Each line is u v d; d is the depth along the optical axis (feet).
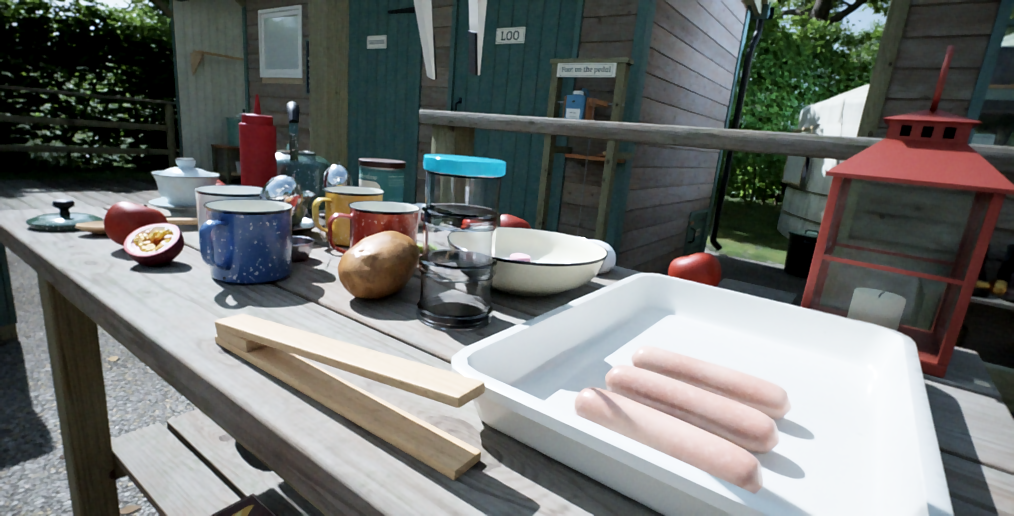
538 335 1.286
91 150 18.858
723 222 23.360
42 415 4.839
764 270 14.085
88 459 2.761
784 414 1.116
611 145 8.636
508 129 3.431
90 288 1.597
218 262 1.731
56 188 16.589
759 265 14.688
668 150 11.311
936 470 0.801
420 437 0.944
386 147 13.392
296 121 2.940
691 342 1.582
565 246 2.270
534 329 1.271
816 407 1.233
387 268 1.631
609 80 9.439
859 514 0.866
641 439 0.956
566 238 2.274
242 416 1.047
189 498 2.593
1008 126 11.041
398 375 0.919
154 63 22.509
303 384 1.095
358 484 0.841
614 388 1.148
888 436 1.060
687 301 1.817
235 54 21.500
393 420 0.991
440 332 1.501
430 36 1.222
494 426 1.015
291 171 2.947
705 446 0.888
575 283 1.824
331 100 4.230
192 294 1.622
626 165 9.501
